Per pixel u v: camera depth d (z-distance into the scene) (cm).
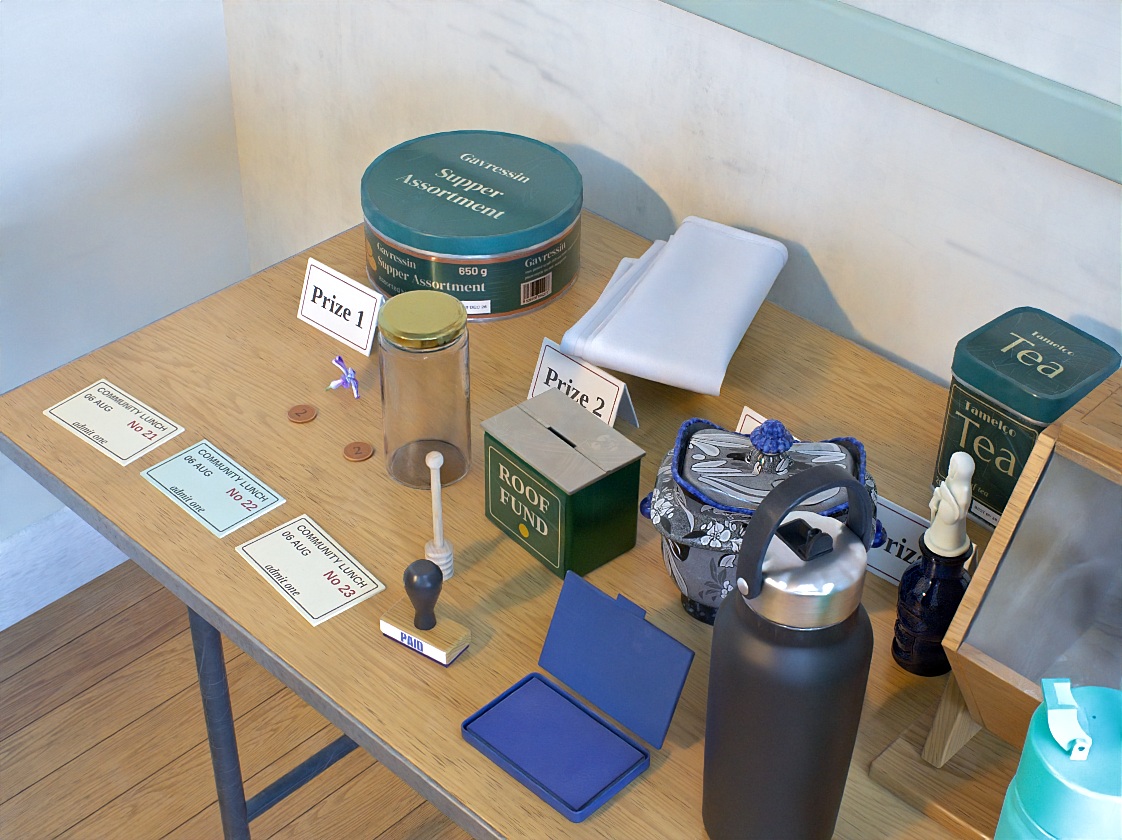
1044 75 129.1
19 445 137.1
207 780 200.2
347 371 142.6
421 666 118.3
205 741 205.1
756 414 133.1
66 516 219.7
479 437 138.9
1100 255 132.5
